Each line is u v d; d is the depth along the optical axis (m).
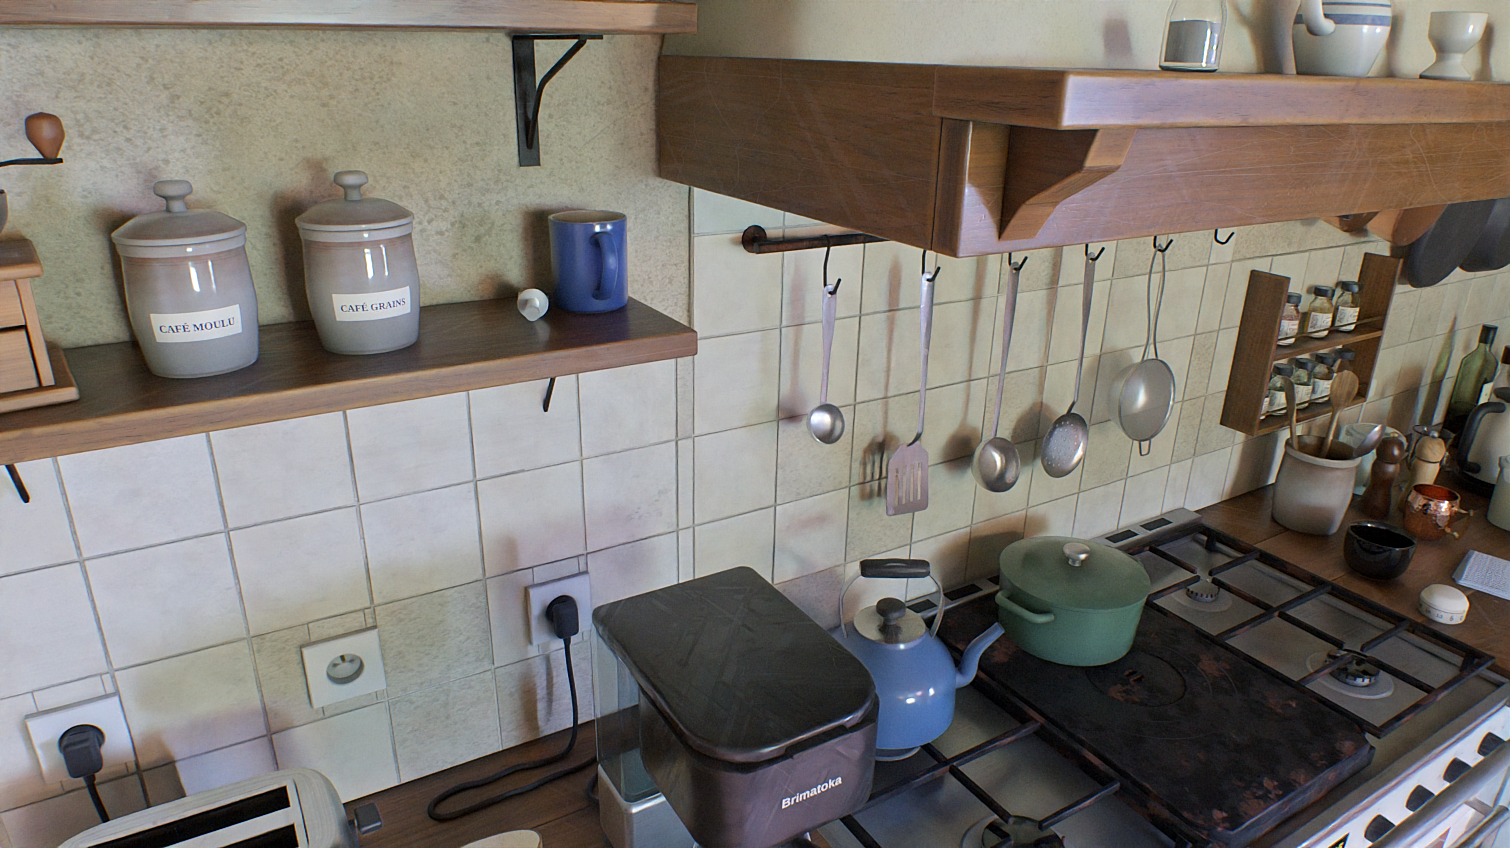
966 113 0.641
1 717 0.919
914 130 0.717
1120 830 1.167
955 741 1.317
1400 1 0.938
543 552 1.180
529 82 0.994
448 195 0.995
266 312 0.940
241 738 1.054
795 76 0.836
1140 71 0.608
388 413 1.025
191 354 0.778
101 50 0.804
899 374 1.393
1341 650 1.488
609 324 0.962
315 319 0.853
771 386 1.280
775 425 1.305
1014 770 1.265
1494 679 1.447
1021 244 0.731
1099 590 1.385
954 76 0.645
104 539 0.918
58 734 0.942
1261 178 0.865
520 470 1.132
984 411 1.516
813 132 0.828
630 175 1.093
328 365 0.825
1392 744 1.318
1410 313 2.167
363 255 0.822
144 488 0.923
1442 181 1.044
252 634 1.024
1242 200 0.860
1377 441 1.742
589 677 1.278
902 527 1.501
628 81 1.056
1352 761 1.236
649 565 1.270
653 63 1.064
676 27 0.836
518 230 1.046
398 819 1.129
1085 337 1.467
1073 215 0.751
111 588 0.936
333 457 1.010
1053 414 1.605
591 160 1.063
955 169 0.687
